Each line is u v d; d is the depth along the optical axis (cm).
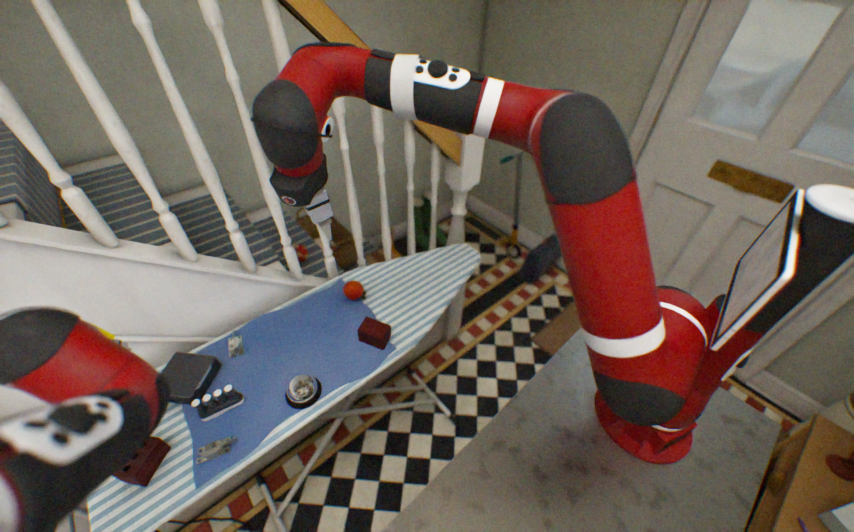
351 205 109.6
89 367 41.3
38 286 68.7
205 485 72.3
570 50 183.3
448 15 195.3
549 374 93.2
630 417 54.4
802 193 54.5
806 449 117.2
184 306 90.5
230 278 94.7
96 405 31.4
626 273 44.0
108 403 32.5
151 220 104.2
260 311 107.2
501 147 245.5
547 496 73.1
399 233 263.7
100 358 42.4
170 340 91.9
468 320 213.6
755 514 118.3
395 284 113.8
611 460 78.3
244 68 147.0
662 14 149.1
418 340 99.0
